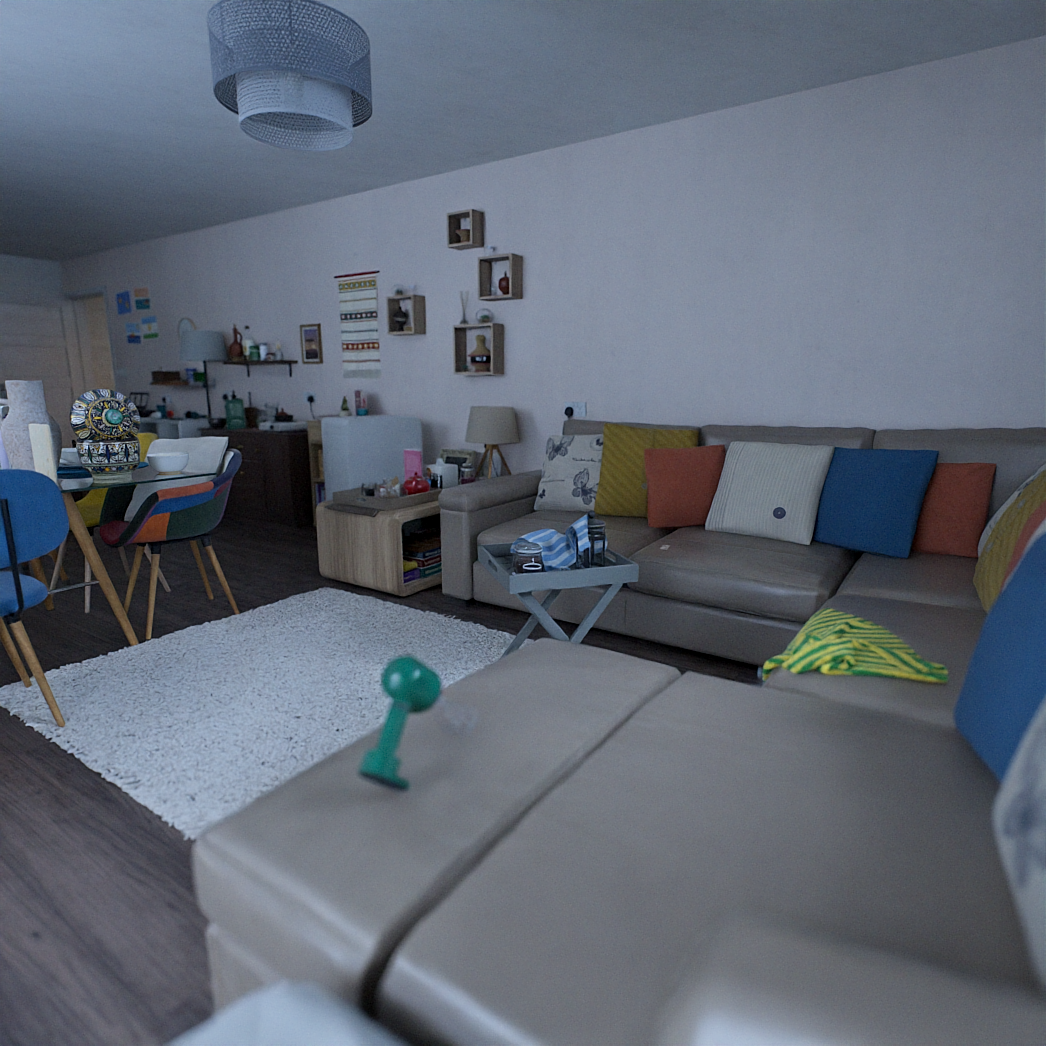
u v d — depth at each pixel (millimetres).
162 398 6531
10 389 2332
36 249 6647
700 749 1220
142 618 3142
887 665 1561
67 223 5559
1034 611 1041
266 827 1028
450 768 1167
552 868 921
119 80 2926
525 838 986
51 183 4442
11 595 1995
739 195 3253
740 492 2904
